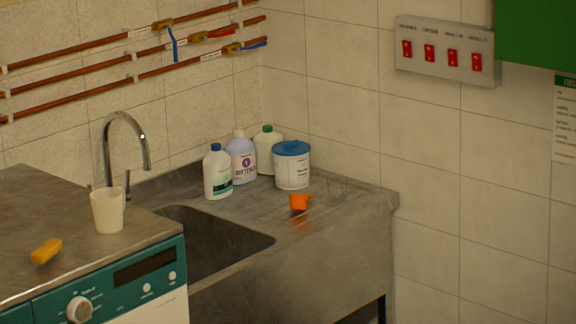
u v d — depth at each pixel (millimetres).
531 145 3203
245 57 3854
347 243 3452
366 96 3599
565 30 2857
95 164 3490
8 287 2477
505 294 3407
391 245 3640
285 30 3781
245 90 3885
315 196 3598
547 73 3105
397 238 3663
